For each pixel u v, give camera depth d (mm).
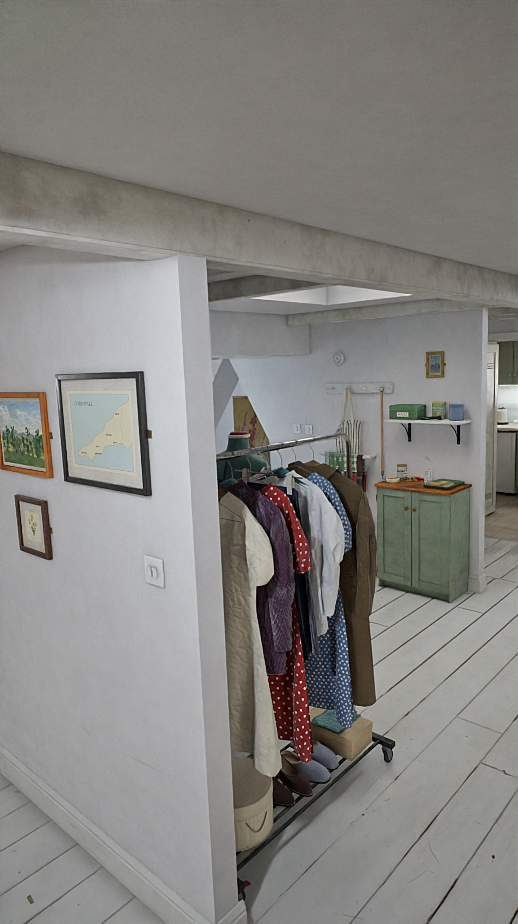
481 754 2806
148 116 1063
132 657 1956
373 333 5070
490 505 7127
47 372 2069
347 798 2553
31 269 2047
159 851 2007
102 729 2150
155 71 905
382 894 2086
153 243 1492
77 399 1945
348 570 2386
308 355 5551
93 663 2129
